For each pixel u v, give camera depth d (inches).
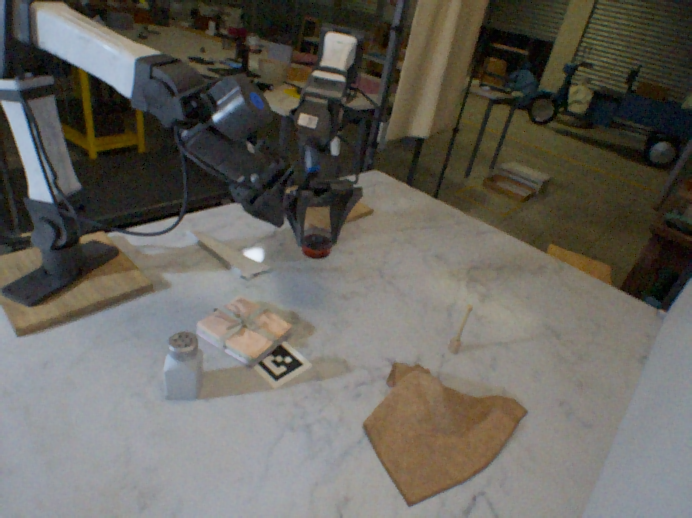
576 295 42.38
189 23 144.99
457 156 180.12
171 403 24.03
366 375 28.53
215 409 24.24
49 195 26.01
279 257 38.52
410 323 33.99
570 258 76.02
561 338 35.89
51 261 28.67
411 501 21.66
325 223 44.10
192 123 21.94
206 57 108.47
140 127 117.36
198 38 132.81
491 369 31.17
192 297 31.89
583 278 45.68
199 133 21.68
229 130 21.37
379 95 95.86
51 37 21.24
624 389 31.85
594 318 39.42
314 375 27.72
